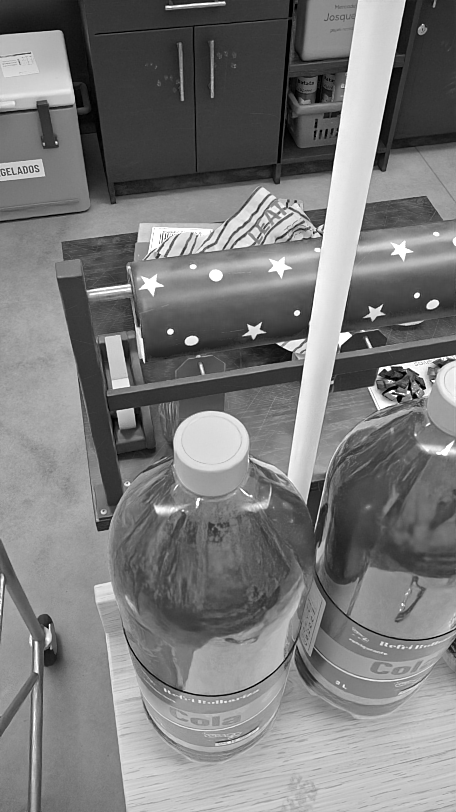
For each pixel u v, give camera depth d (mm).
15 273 2159
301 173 2512
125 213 2361
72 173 2233
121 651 561
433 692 544
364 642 403
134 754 513
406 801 496
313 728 526
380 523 328
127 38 1990
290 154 2426
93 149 2611
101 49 1997
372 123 299
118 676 549
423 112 2472
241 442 277
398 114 2456
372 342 713
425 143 2643
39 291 2108
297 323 559
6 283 2129
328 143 2463
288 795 498
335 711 534
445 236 569
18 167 2174
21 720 1335
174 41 2025
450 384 298
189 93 2153
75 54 2451
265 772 507
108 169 2288
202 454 273
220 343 557
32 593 1497
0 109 2026
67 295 531
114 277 1017
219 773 506
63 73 2091
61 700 1359
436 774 507
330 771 508
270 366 663
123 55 2023
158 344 542
